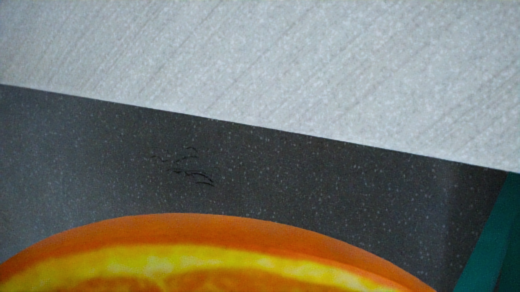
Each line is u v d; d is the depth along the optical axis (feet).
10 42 1.669
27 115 6.313
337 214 4.494
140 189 5.541
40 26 1.578
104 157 5.729
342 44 1.121
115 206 5.774
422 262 4.189
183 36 1.315
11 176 6.710
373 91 1.106
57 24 1.536
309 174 4.560
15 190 6.716
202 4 1.272
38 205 6.501
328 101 1.159
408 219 4.194
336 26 1.120
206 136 5.012
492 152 1.003
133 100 1.432
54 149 6.143
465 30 0.989
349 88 1.130
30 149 6.390
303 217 4.658
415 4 1.029
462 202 3.953
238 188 4.936
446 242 4.065
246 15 1.220
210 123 4.965
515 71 0.955
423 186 4.090
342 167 4.402
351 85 1.127
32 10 1.588
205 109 1.319
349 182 4.394
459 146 1.035
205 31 1.281
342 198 4.448
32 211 6.593
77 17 1.489
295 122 1.206
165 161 5.307
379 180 4.263
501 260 1.866
